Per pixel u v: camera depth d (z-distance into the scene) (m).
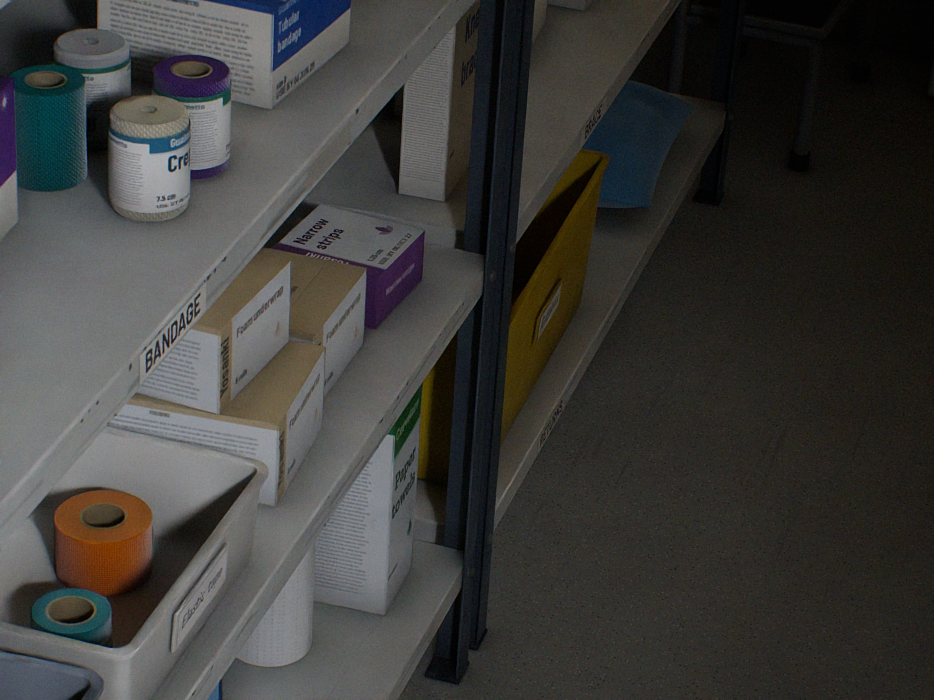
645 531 3.032
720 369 3.370
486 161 2.489
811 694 2.778
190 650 1.955
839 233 3.729
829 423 3.268
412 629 2.585
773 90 4.154
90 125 1.900
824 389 3.341
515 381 2.871
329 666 2.525
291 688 2.491
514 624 2.857
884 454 3.211
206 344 2.068
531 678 2.774
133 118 1.789
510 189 2.534
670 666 2.807
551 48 2.985
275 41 1.968
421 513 2.766
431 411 2.767
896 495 3.131
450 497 2.687
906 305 3.552
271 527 2.104
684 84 4.154
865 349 3.438
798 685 2.791
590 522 3.042
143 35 2.002
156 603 1.996
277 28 1.965
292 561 2.091
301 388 2.145
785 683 2.793
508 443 2.899
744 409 3.286
